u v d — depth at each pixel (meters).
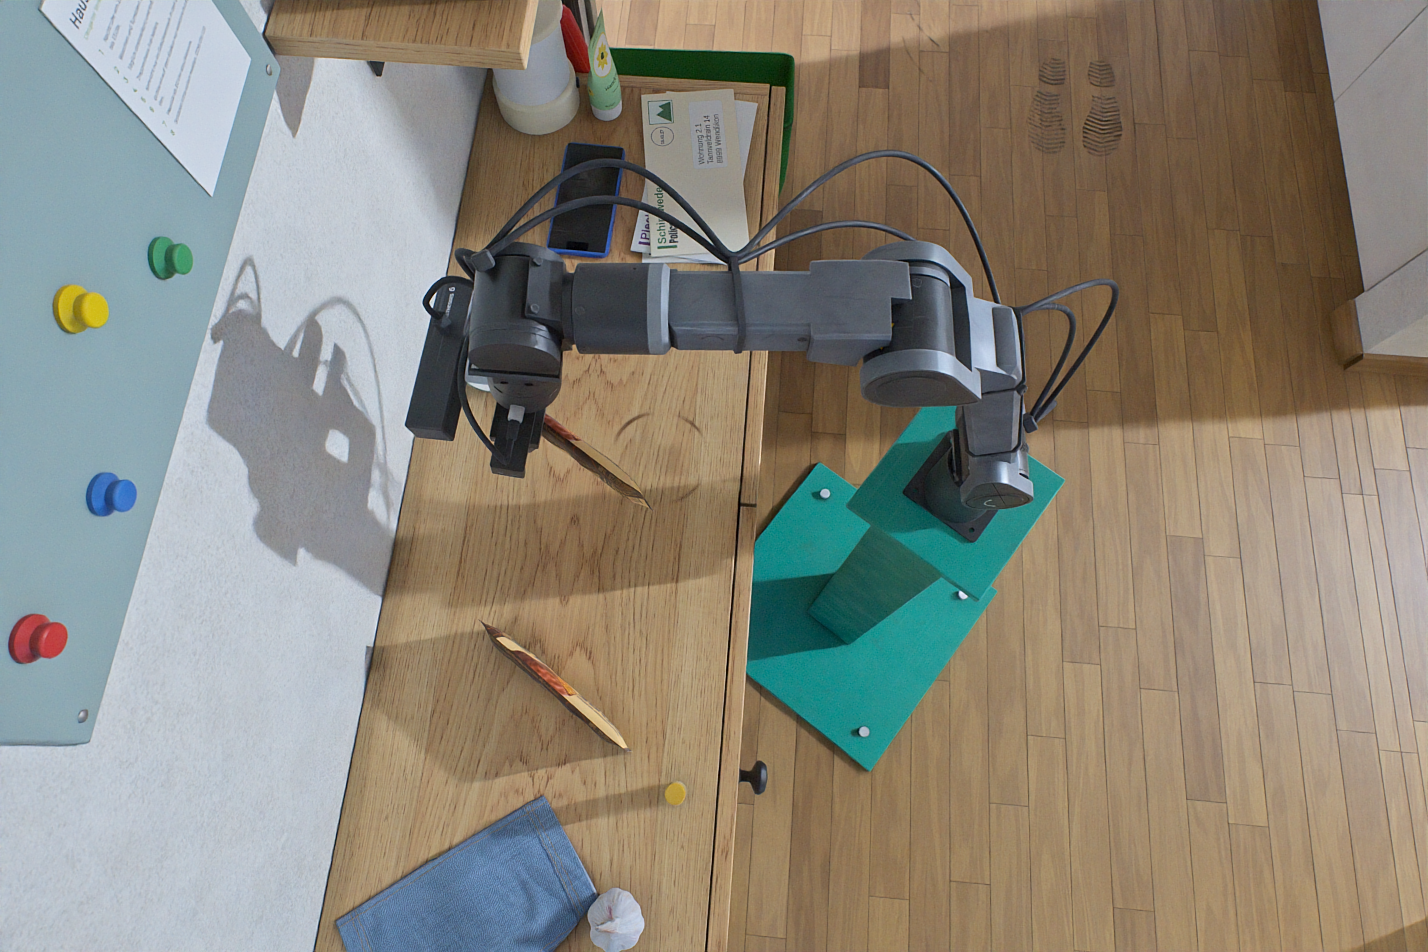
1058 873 1.546
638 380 0.980
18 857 0.449
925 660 1.651
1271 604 1.684
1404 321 1.674
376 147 0.809
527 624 0.899
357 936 0.810
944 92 2.062
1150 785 1.588
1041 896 1.536
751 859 1.562
